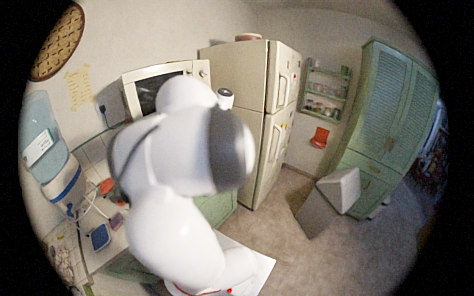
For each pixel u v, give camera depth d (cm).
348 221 112.8
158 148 11.7
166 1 44.8
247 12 100.0
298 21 92.8
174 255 8.3
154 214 9.7
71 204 25.0
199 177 12.3
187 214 11.4
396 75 36.0
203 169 12.1
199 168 12.0
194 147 11.8
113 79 48.8
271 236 118.3
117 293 24.9
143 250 7.4
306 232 112.5
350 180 73.8
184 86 17.4
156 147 11.7
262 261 48.6
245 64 67.7
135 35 45.7
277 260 95.5
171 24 58.6
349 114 110.2
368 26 45.0
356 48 70.0
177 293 16.2
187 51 79.1
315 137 151.9
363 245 79.1
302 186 171.3
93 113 45.6
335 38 79.6
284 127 104.2
